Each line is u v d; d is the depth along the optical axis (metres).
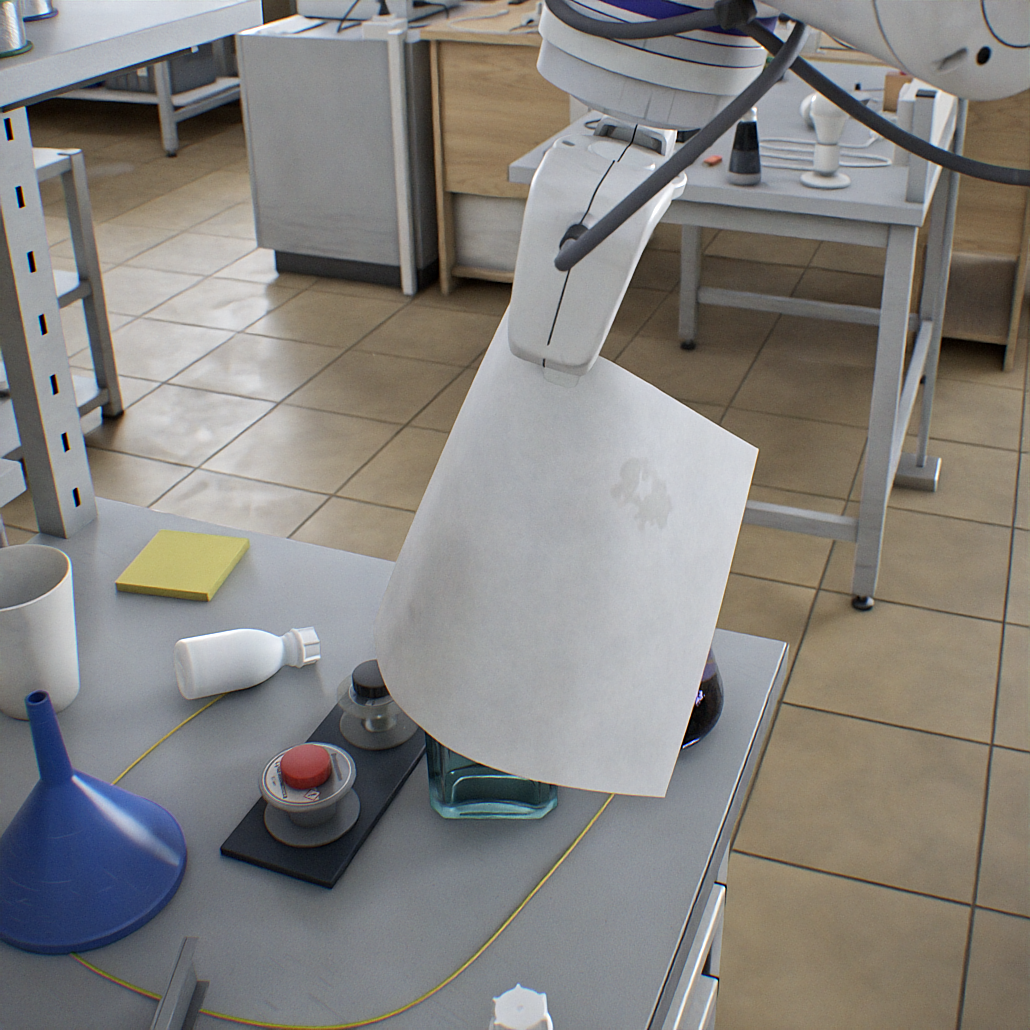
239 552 0.965
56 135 5.247
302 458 2.690
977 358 3.178
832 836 1.714
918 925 1.570
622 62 0.508
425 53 3.370
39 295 0.924
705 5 0.497
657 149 0.607
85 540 0.989
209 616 0.900
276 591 0.930
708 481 0.706
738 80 0.525
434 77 3.295
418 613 0.664
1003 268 3.556
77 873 0.633
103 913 0.633
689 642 0.715
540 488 0.628
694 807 0.733
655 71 0.508
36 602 0.752
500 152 3.333
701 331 3.325
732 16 0.474
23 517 2.458
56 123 5.444
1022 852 1.680
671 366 3.125
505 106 3.276
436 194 3.563
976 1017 1.440
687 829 0.717
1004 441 2.772
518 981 0.620
